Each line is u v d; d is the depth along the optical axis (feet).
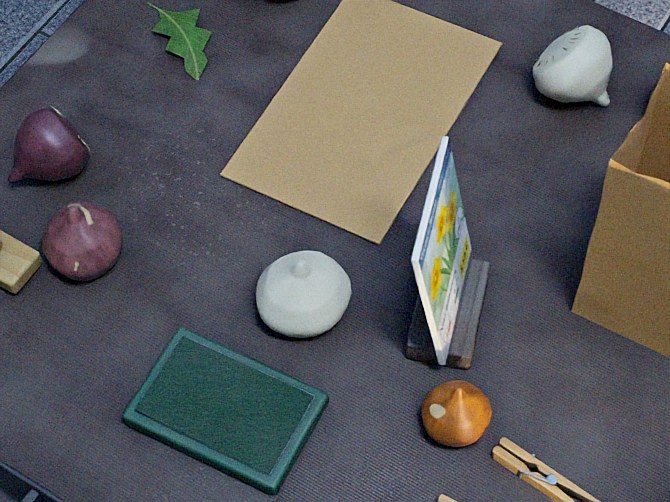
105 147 3.076
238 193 3.000
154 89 3.159
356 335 2.808
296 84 3.146
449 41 3.201
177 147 3.070
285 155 3.041
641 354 2.768
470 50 3.185
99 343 2.814
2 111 3.137
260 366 2.732
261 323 2.828
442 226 2.562
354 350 2.790
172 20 3.258
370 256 2.906
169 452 2.683
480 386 2.740
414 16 3.244
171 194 3.004
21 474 2.473
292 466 2.650
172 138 3.084
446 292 2.651
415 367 2.766
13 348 2.813
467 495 2.619
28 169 2.941
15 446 2.698
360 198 2.975
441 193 2.528
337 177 3.006
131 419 2.681
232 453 2.626
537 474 2.603
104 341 2.816
